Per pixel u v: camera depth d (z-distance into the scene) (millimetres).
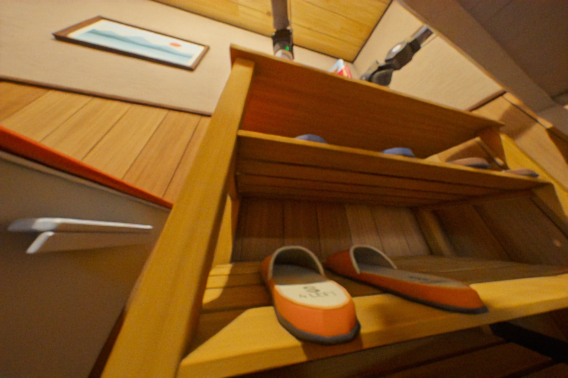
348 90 296
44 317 104
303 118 368
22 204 84
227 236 325
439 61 637
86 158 367
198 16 999
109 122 432
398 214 523
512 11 208
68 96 443
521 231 389
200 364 73
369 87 290
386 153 224
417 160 216
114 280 160
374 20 1037
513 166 345
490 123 381
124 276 173
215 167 128
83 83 489
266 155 196
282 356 81
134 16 791
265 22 1049
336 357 286
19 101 399
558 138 358
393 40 894
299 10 992
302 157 201
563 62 268
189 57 708
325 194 386
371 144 472
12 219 81
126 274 176
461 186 317
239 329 96
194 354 76
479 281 203
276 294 120
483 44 227
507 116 437
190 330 81
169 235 95
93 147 386
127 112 464
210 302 134
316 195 396
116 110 458
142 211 181
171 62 637
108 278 151
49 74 474
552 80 300
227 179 133
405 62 478
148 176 381
